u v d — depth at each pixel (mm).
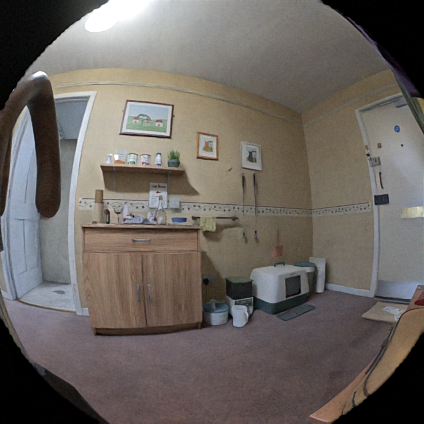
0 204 83
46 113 90
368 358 609
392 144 1291
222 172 1906
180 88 1764
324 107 2076
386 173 1412
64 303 1406
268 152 2161
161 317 1200
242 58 1548
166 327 1252
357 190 1766
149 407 482
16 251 1218
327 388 518
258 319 1473
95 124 1438
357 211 1769
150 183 1608
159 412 461
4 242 993
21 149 1190
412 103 324
